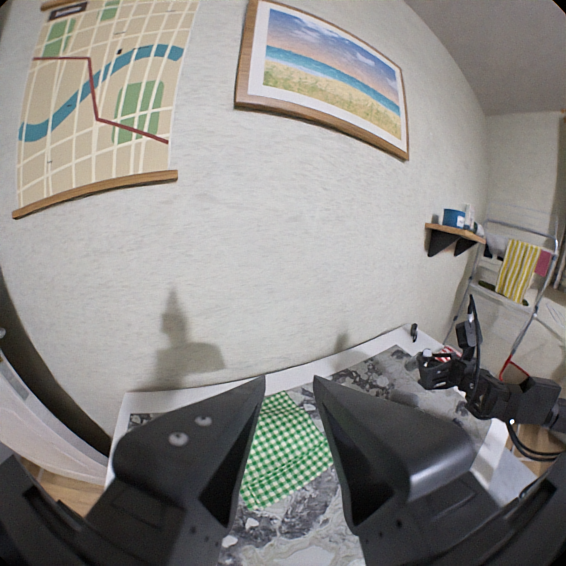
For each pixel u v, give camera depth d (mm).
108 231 235
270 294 408
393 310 644
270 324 439
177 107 199
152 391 385
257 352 459
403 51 234
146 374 361
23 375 173
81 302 246
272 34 157
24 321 170
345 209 398
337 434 55
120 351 316
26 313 171
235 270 359
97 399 321
